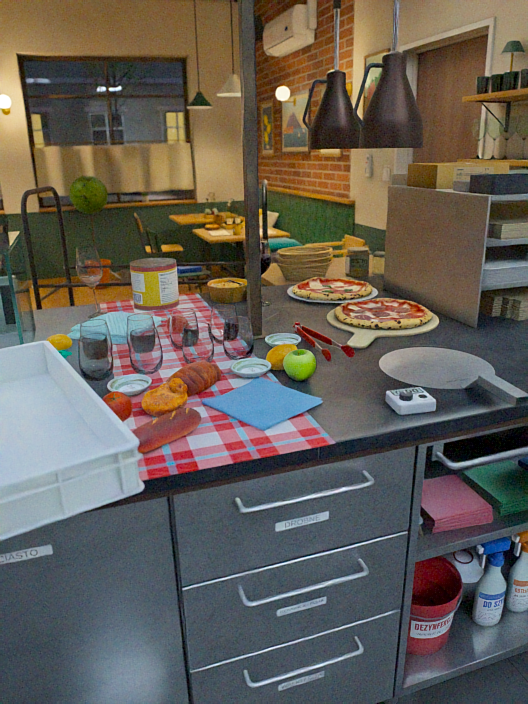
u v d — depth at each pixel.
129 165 6.209
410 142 1.449
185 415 1.022
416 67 3.570
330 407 1.133
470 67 3.113
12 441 1.002
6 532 0.757
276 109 5.787
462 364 1.335
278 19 4.938
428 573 1.555
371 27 3.841
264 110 6.105
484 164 1.741
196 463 0.939
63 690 1.024
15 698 0.996
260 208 6.645
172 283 1.847
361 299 1.901
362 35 3.969
